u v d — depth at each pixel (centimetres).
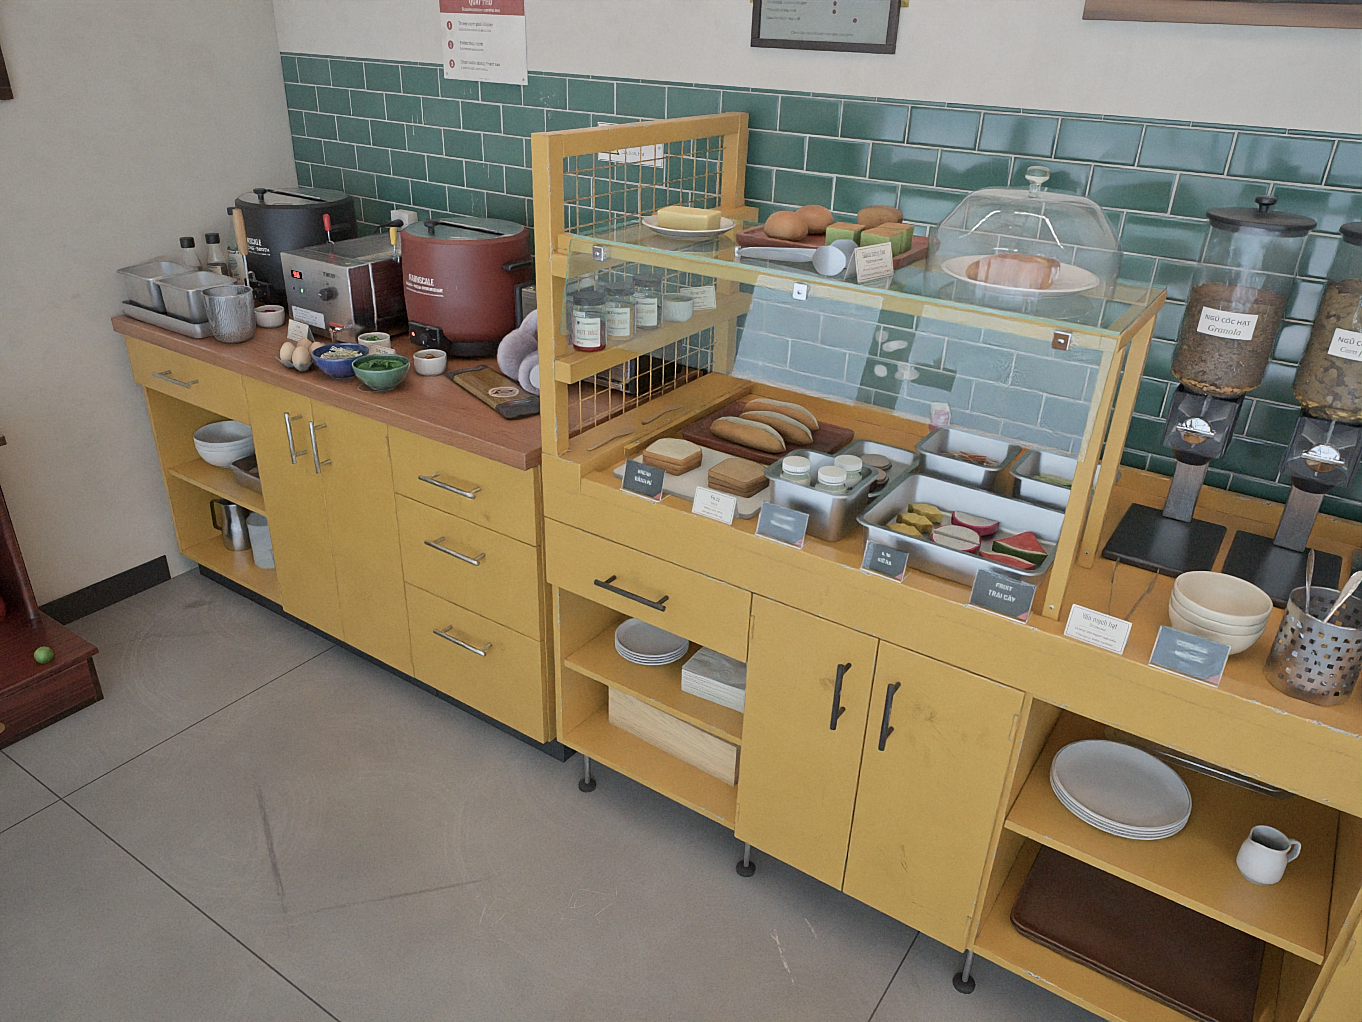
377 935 201.0
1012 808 172.9
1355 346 148.0
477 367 242.9
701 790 217.5
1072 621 148.7
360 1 276.4
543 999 189.2
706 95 227.4
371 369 229.7
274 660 283.4
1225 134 174.0
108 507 297.5
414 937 200.8
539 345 187.8
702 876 217.4
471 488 219.2
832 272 151.3
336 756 248.2
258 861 217.2
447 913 206.4
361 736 255.2
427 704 267.7
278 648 288.6
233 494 288.0
